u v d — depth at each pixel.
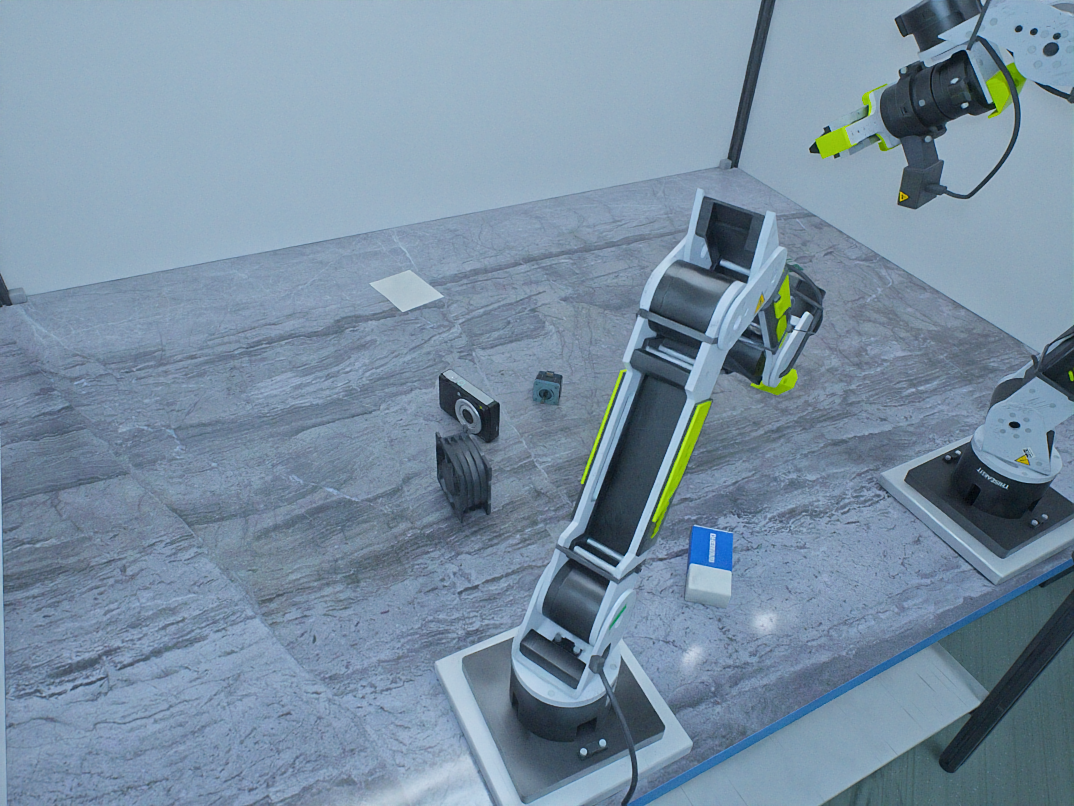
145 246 1.258
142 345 1.139
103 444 0.981
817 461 1.027
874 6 1.344
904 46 1.314
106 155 1.154
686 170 1.706
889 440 1.067
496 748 0.694
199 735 0.707
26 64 1.045
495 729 0.692
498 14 1.306
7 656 0.756
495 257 1.387
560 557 0.637
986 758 1.639
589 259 1.399
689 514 0.943
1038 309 1.231
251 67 1.176
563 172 1.556
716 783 1.340
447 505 0.934
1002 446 0.886
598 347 1.196
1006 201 1.230
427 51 1.286
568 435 1.040
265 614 0.806
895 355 1.222
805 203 1.599
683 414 0.583
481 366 1.144
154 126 1.161
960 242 1.318
